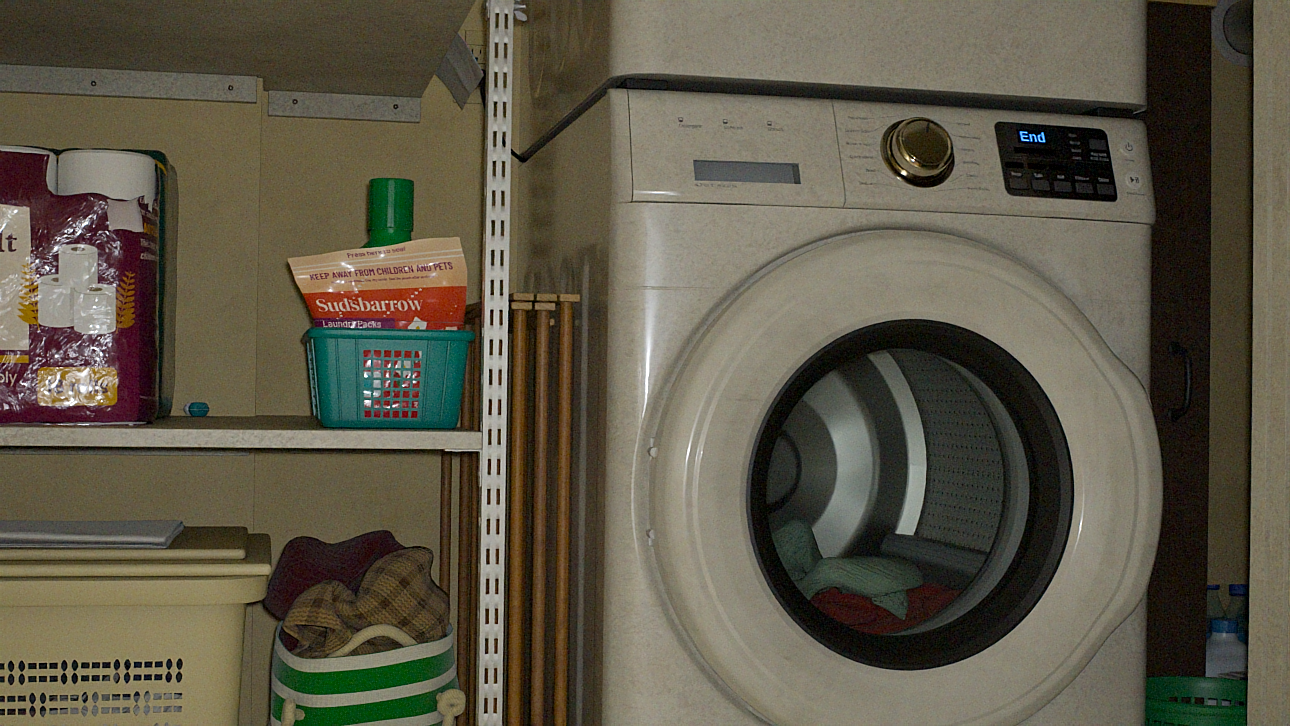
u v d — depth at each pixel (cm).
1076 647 190.5
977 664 189.3
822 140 190.4
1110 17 200.0
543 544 197.0
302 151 250.8
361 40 211.5
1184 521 238.1
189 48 217.5
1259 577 179.8
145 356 181.3
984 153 194.6
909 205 189.7
